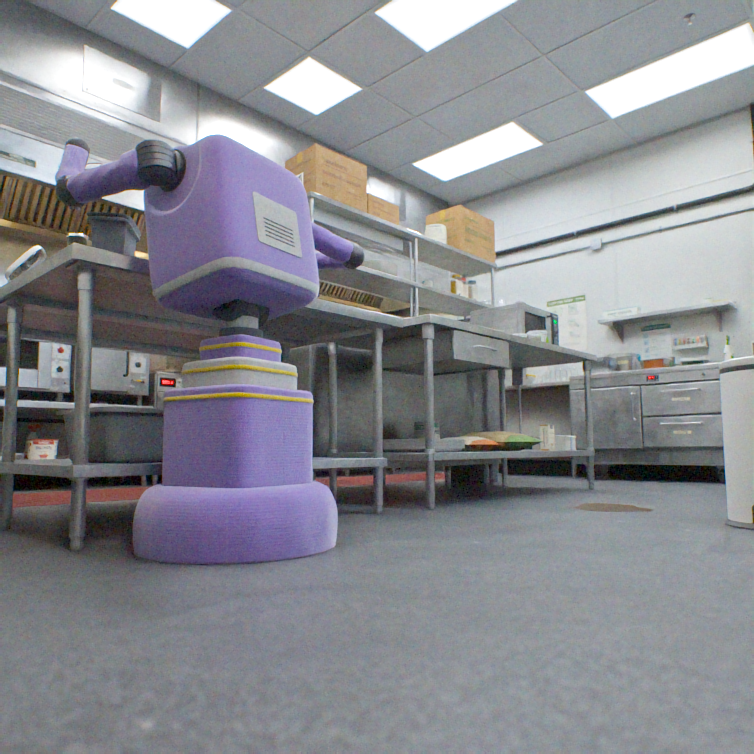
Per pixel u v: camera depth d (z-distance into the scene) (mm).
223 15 4050
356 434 3506
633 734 604
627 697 693
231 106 5010
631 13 4065
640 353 5694
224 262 1615
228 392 1614
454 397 4227
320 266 2386
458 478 4970
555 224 6371
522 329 3899
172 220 1721
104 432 1941
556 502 3120
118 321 2550
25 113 3841
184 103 4691
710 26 4210
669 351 5517
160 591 1219
